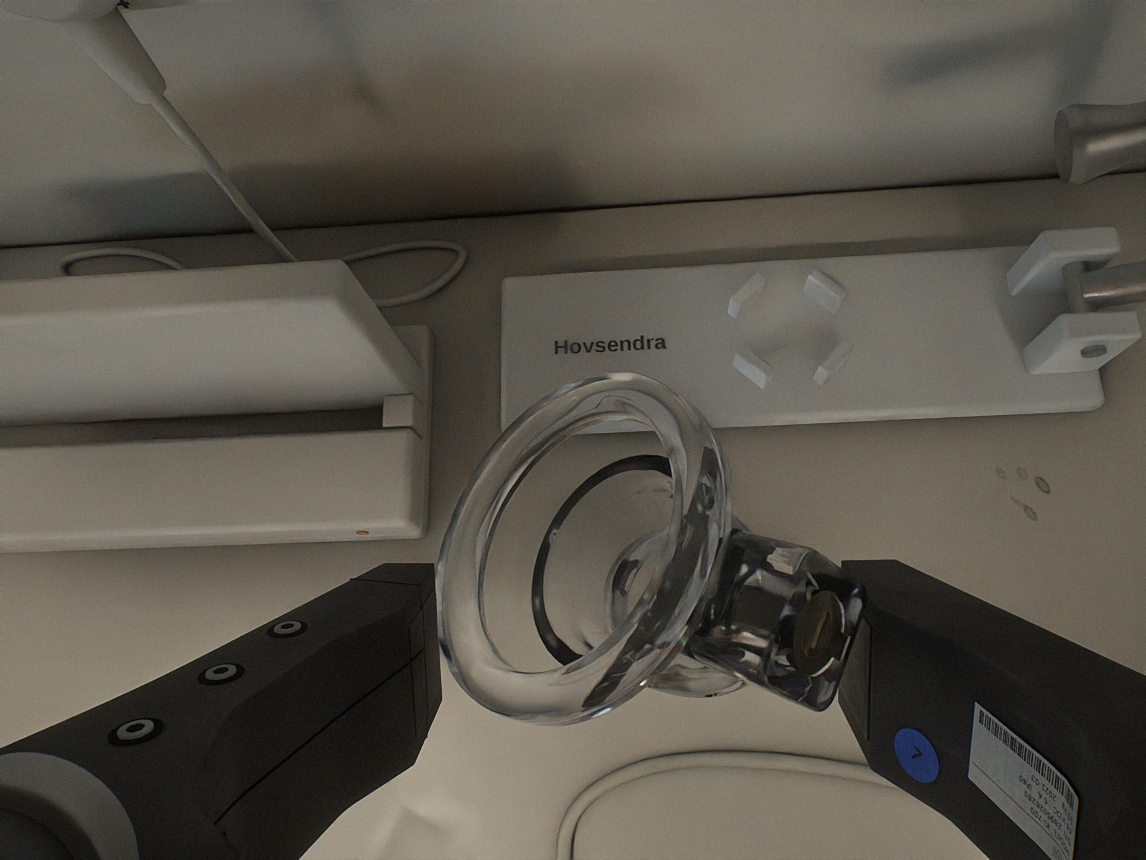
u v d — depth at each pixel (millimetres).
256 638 115
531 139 333
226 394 321
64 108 311
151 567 342
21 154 336
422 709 133
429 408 346
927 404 321
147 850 72
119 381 306
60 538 320
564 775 303
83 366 291
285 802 105
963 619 114
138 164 344
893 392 324
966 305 333
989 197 360
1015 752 98
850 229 361
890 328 332
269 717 102
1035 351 312
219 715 95
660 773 301
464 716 313
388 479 313
